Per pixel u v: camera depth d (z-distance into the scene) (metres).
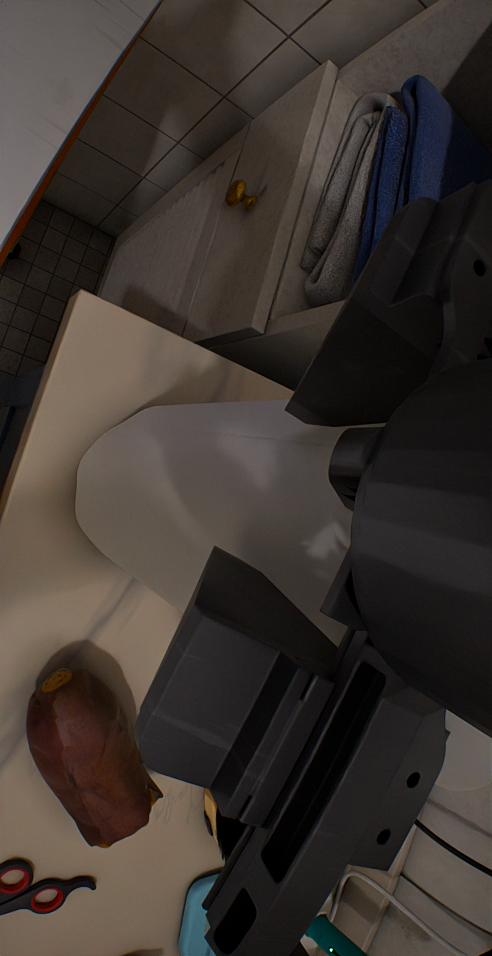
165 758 0.084
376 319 0.107
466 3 0.419
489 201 0.093
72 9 0.320
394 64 0.517
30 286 1.135
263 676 0.090
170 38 0.615
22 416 0.656
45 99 0.315
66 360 0.345
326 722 0.083
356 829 0.074
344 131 0.557
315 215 0.538
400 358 0.116
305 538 0.148
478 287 0.091
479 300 0.091
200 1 0.548
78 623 0.354
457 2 0.421
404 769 0.085
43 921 0.336
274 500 0.166
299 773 0.081
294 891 0.070
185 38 0.609
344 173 0.533
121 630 0.371
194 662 0.086
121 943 0.372
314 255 0.529
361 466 0.071
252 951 0.068
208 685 0.087
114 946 0.368
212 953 0.406
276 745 0.083
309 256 0.528
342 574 0.082
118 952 0.370
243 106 0.706
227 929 0.075
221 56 0.625
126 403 0.369
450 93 0.530
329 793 0.079
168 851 0.396
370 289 0.099
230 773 0.084
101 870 0.363
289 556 0.152
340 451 0.077
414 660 0.062
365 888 0.501
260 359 0.593
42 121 0.315
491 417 0.055
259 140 0.642
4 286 1.103
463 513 0.052
